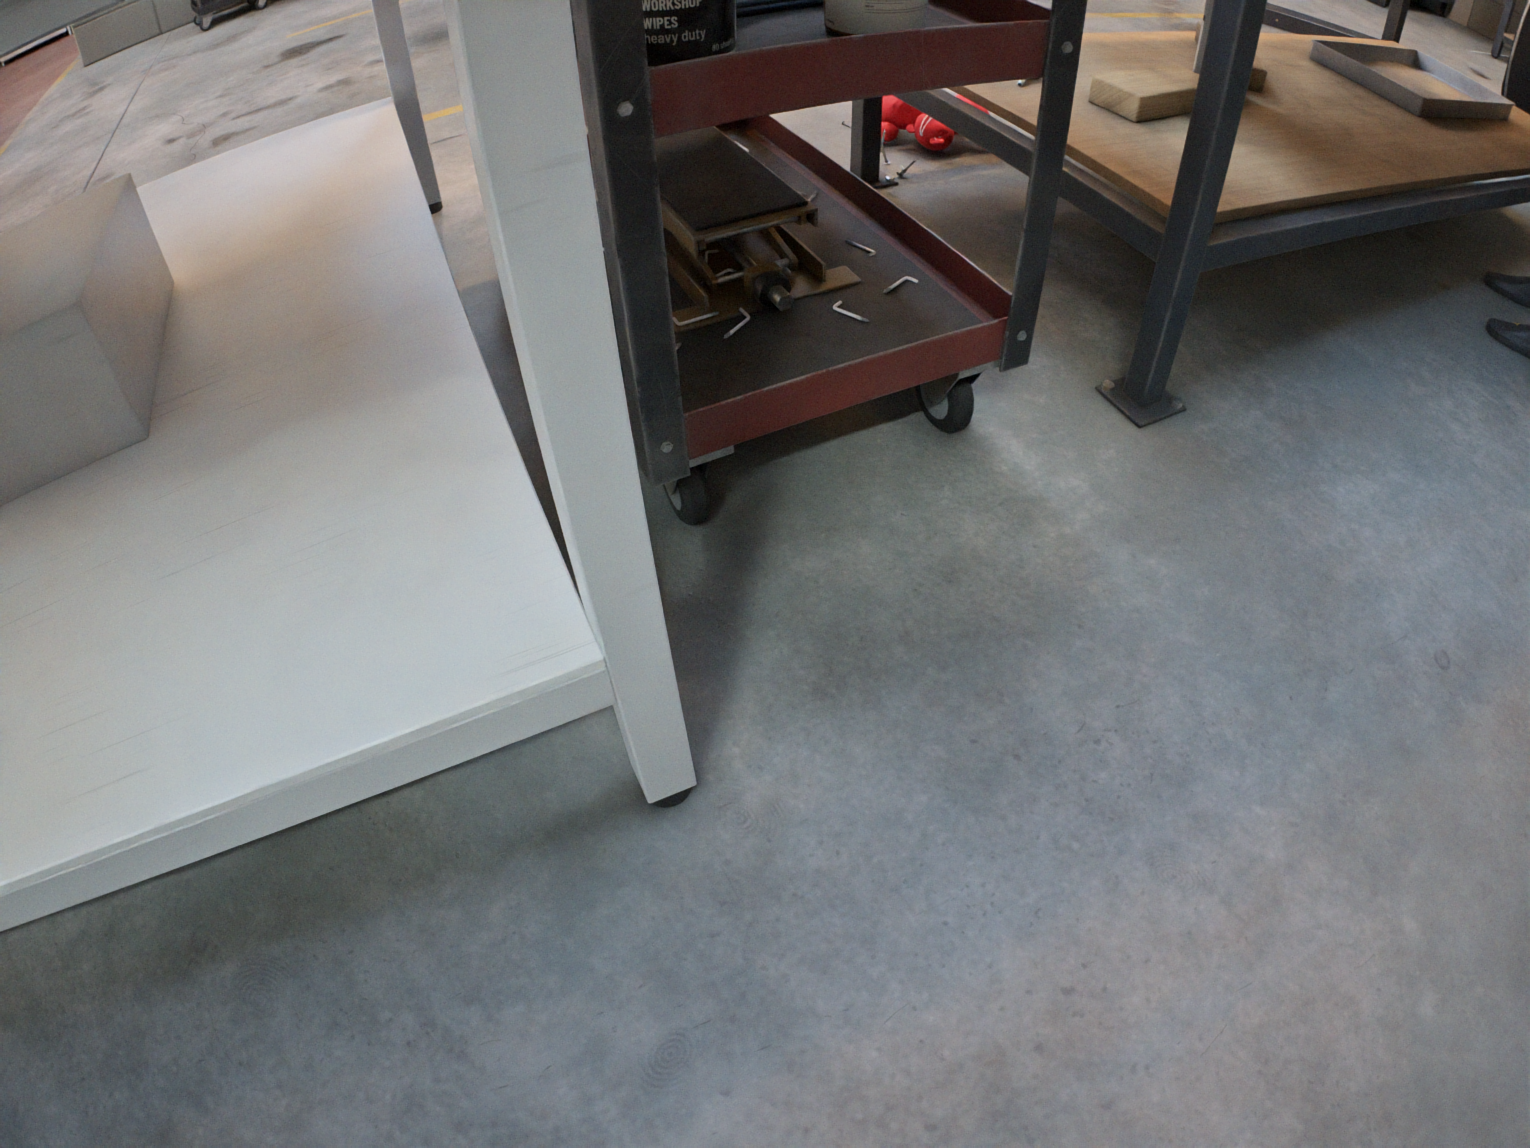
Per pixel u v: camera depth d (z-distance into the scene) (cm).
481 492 69.7
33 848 48.2
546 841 75.6
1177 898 71.1
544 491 103.3
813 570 95.2
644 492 102.9
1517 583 93.2
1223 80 78.1
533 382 42.5
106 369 69.2
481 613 61.8
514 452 72.6
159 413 78.8
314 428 75.7
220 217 109.0
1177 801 77.1
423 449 73.2
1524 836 71.5
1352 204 107.4
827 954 69.3
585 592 55.4
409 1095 60.6
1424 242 153.1
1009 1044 64.0
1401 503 102.1
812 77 62.8
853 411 111.8
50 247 72.8
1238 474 104.9
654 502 101.9
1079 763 80.0
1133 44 145.1
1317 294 134.8
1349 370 120.6
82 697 56.5
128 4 308.4
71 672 58.0
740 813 77.5
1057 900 71.6
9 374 63.5
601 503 50.0
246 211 109.2
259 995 64.9
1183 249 94.1
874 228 113.1
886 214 111.0
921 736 82.3
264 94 220.4
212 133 202.2
